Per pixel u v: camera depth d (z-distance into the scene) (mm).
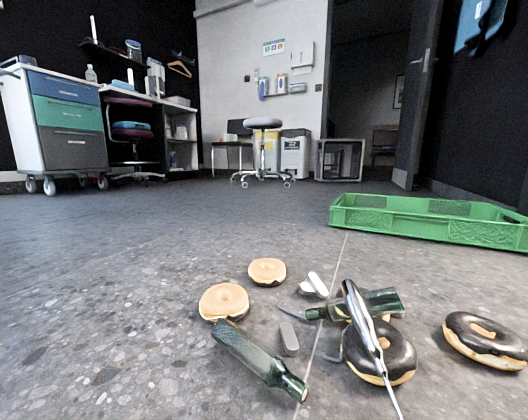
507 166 912
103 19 2231
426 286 498
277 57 2921
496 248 693
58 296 463
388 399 266
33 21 1785
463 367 306
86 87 1683
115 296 463
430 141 2113
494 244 693
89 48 2099
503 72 1010
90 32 2141
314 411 253
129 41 2373
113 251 684
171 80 3039
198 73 3487
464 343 316
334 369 303
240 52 3130
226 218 1052
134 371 300
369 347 277
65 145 1633
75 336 359
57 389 277
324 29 2625
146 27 2646
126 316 404
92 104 1765
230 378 291
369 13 3846
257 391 275
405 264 600
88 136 1760
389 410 254
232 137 3142
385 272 558
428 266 589
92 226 931
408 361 271
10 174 1748
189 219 1036
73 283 510
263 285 489
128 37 2468
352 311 313
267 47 2946
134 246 722
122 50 2273
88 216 1089
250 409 255
